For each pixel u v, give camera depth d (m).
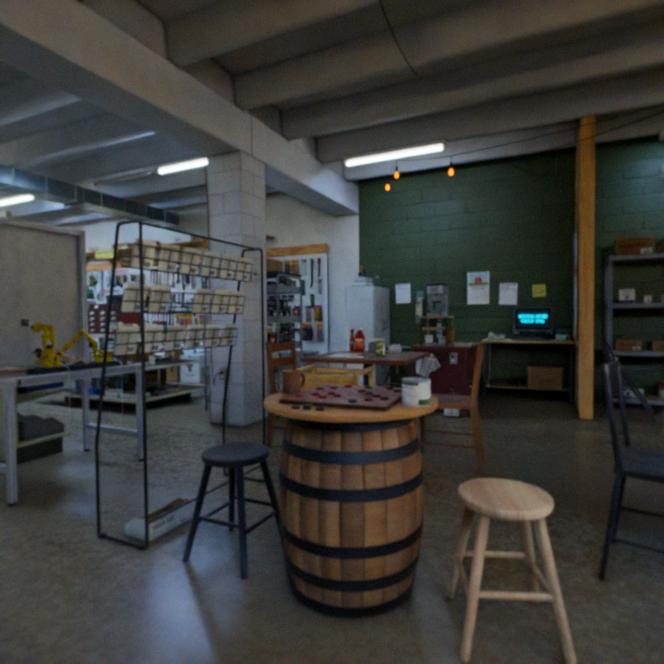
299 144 5.348
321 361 3.165
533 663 1.344
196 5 3.288
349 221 6.927
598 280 5.531
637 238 5.026
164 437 3.965
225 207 4.348
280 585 1.749
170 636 1.472
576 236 4.807
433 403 1.623
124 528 2.239
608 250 5.477
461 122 4.951
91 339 3.051
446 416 4.661
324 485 1.507
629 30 3.570
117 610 1.606
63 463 3.266
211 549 2.027
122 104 3.337
